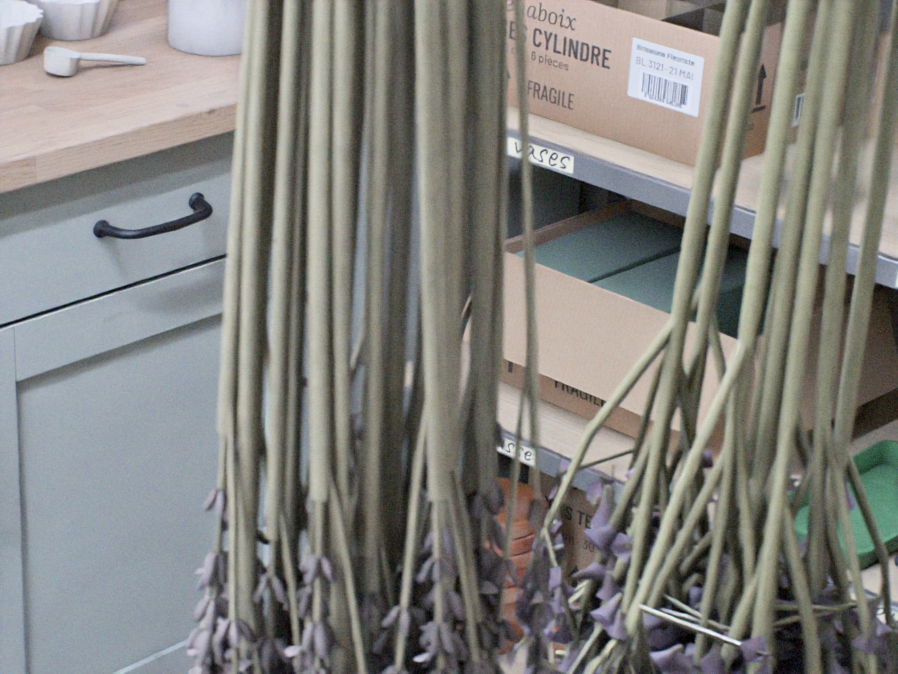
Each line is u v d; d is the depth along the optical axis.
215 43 2.649
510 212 2.969
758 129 2.445
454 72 0.384
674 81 2.403
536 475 0.428
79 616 2.679
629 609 0.562
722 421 2.555
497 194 0.427
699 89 2.384
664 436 0.552
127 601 2.727
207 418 2.713
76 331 2.505
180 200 2.545
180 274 2.586
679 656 0.533
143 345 2.595
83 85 2.542
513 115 2.547
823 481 0.548
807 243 0.513
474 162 0.405
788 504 0.539
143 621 2.760
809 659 0.550
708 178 0.523
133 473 2.657
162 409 2.654
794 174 0.521
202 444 2.723
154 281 2.561
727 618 0.566
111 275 2.512
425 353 0.395
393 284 0.416
